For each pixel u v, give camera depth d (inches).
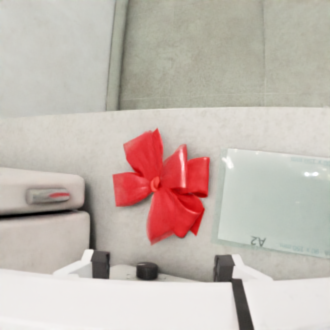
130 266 15.00
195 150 14.30
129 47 60.30
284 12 46.20
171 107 55.61
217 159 13.80
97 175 16.92
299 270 11.94
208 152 14.01
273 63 47.20
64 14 48.42
